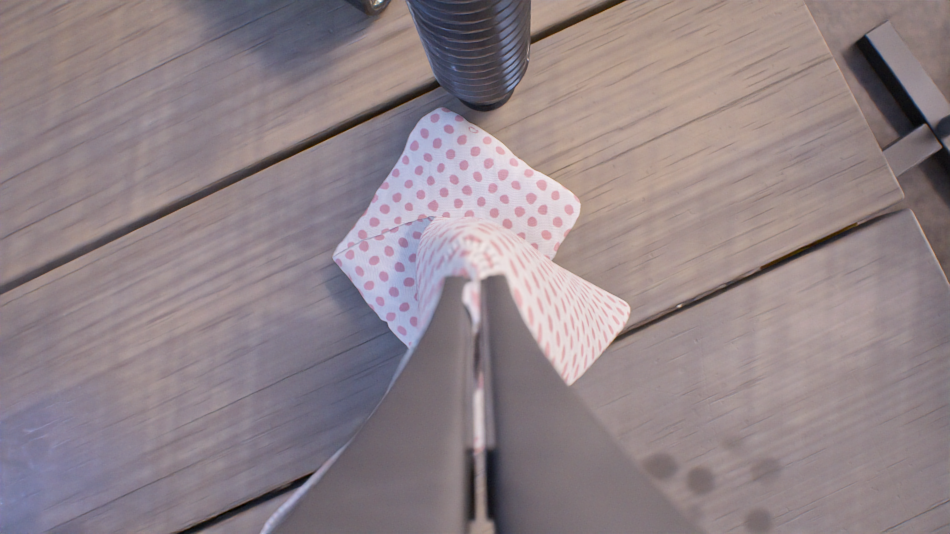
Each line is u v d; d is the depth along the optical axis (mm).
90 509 357
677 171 354
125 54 373
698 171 353
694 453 344
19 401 362
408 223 332
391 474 80
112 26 374
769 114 353
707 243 350
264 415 355
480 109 359
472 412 90
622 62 359
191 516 354
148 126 369
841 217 348
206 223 364
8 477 360
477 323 107
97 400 360
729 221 351
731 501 341
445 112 349
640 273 351
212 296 361
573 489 78
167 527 354
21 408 362
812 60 354
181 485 355
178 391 359
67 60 374
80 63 373
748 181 351
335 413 354
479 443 164
